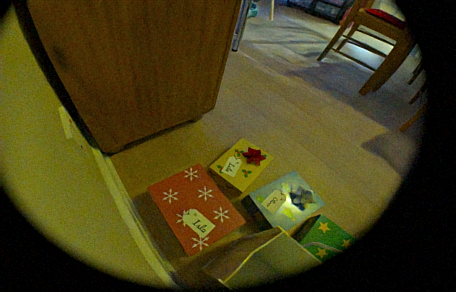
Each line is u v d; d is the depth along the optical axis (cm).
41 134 17.0
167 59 42.2
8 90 13.2
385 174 63.0
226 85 96.9
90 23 28.2
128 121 49.7
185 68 47.3
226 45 50.0
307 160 66.2
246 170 55.1
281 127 77.8
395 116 91.7
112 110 43.9
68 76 32.2
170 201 43.7
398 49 79.4
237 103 86.8
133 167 58.2
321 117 85.0
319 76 114.4
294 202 45.8
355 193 56.9
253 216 48.7
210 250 42.6
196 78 52.5
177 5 34.2
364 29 231.6
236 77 103.6
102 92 38.9
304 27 194.2
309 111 87.5
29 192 9.5
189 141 68.0
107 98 40.7
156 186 46.2
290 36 165.1
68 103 47.1
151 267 30.2
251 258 41.3
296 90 99.7
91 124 43.2
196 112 65.6
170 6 33.6
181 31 38.9
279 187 49.8
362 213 51.3
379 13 91.9
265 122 79.1
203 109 66.7
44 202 10.6
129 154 61.6
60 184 15.4
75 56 30.5
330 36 182.7
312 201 45.2
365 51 164.1
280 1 298.9
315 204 46.5
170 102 53.7
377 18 92.3
